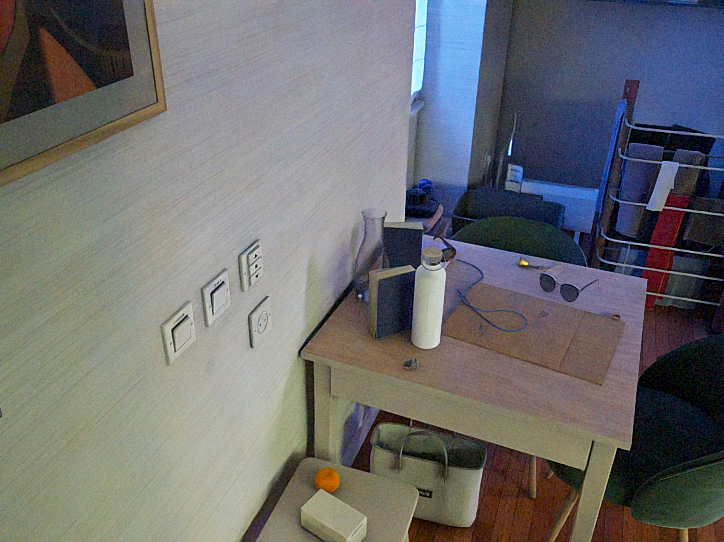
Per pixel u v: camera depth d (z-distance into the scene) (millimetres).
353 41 1629
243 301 1334
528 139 4207
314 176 1558
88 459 963
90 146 847
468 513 2062
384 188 2116
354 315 1801
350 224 1868
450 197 3651
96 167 865
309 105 1456
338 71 1575
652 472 1703
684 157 2834
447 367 1612
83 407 931
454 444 2088
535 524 2124
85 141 804
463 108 3395
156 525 1179
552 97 4037
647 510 1632
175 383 1149
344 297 1941
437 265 1575
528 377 1584
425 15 3044
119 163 906
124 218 937
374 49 1783
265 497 1649
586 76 3914
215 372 1279
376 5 1734
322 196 1629
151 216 995
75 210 844
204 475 1317
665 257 3004
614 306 1858
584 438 1456
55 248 824
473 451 2072
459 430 1588
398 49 1981
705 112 3780
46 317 831
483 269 2028
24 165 725
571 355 1654
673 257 3016
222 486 1404
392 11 1864
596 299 1889
